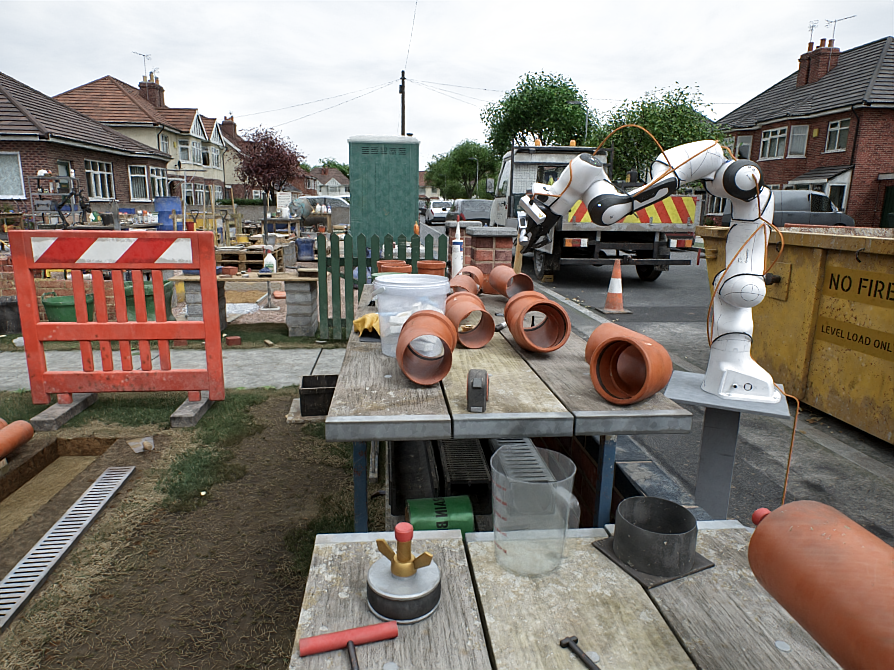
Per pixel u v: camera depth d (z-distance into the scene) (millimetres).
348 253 4612
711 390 1821
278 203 18685
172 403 3353
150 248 3010
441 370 1249
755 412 1674
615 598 748
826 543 526
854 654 461
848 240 2929
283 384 3764
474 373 1078
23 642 1535
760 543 581
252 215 18839
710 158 1654
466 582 776
